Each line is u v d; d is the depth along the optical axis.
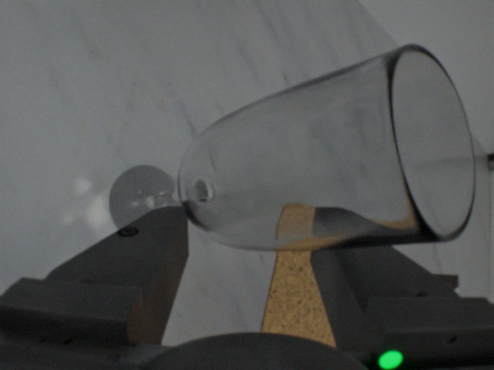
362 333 0.084
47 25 0.224
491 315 0.074
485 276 0.670
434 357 0.072
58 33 0.228
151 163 0.262
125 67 0.258
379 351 0.072
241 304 0.294
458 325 0.071
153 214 0.142
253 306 0.301
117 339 0.072
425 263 0.501
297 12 0.391
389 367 0.073
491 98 0.588
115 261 0.105
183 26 0.294
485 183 0.731
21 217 0.202
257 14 0.351
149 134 0.264
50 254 0.210
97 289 0.080
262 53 0.347
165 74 0.278
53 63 0.225
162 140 0.270
